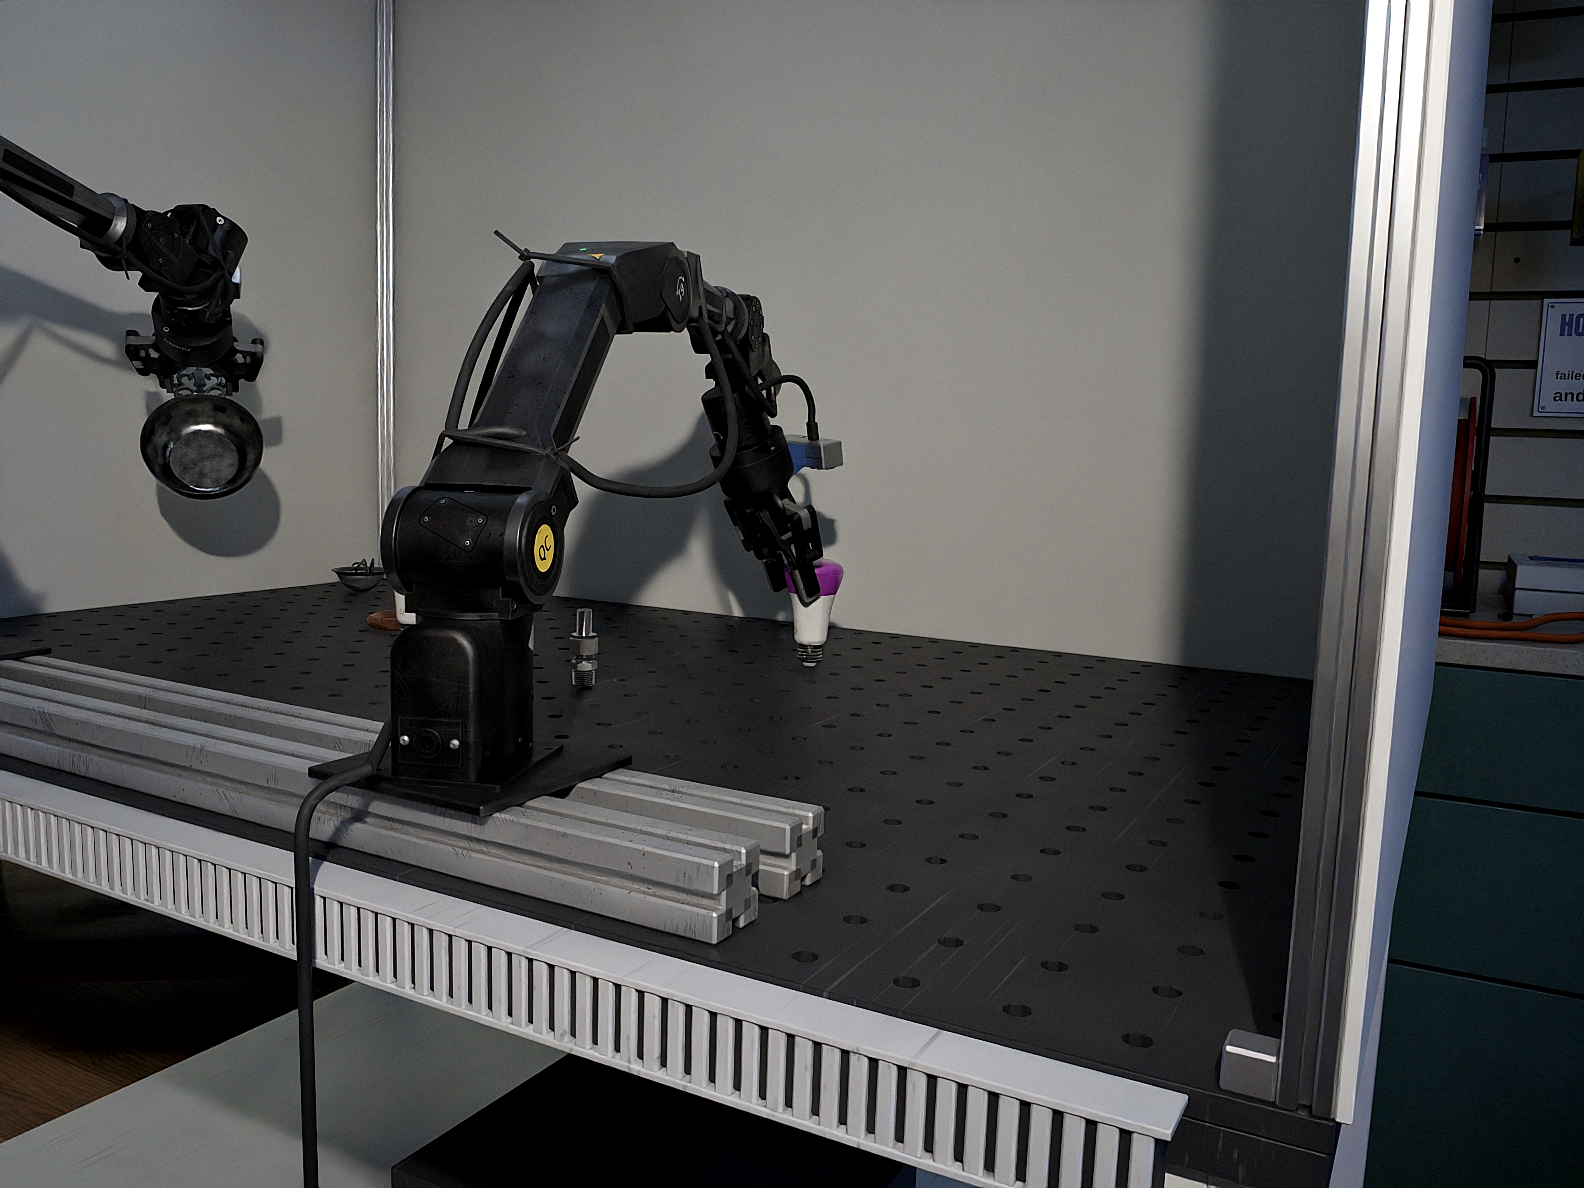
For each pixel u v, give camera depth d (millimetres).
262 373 1702
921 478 1488
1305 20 1241
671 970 549
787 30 1518
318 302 1773
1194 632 1351
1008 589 1449
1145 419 1355
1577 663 1296
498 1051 1730
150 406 1560
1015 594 1446
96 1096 1982
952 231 1441
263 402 1707
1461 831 1363
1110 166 1347
